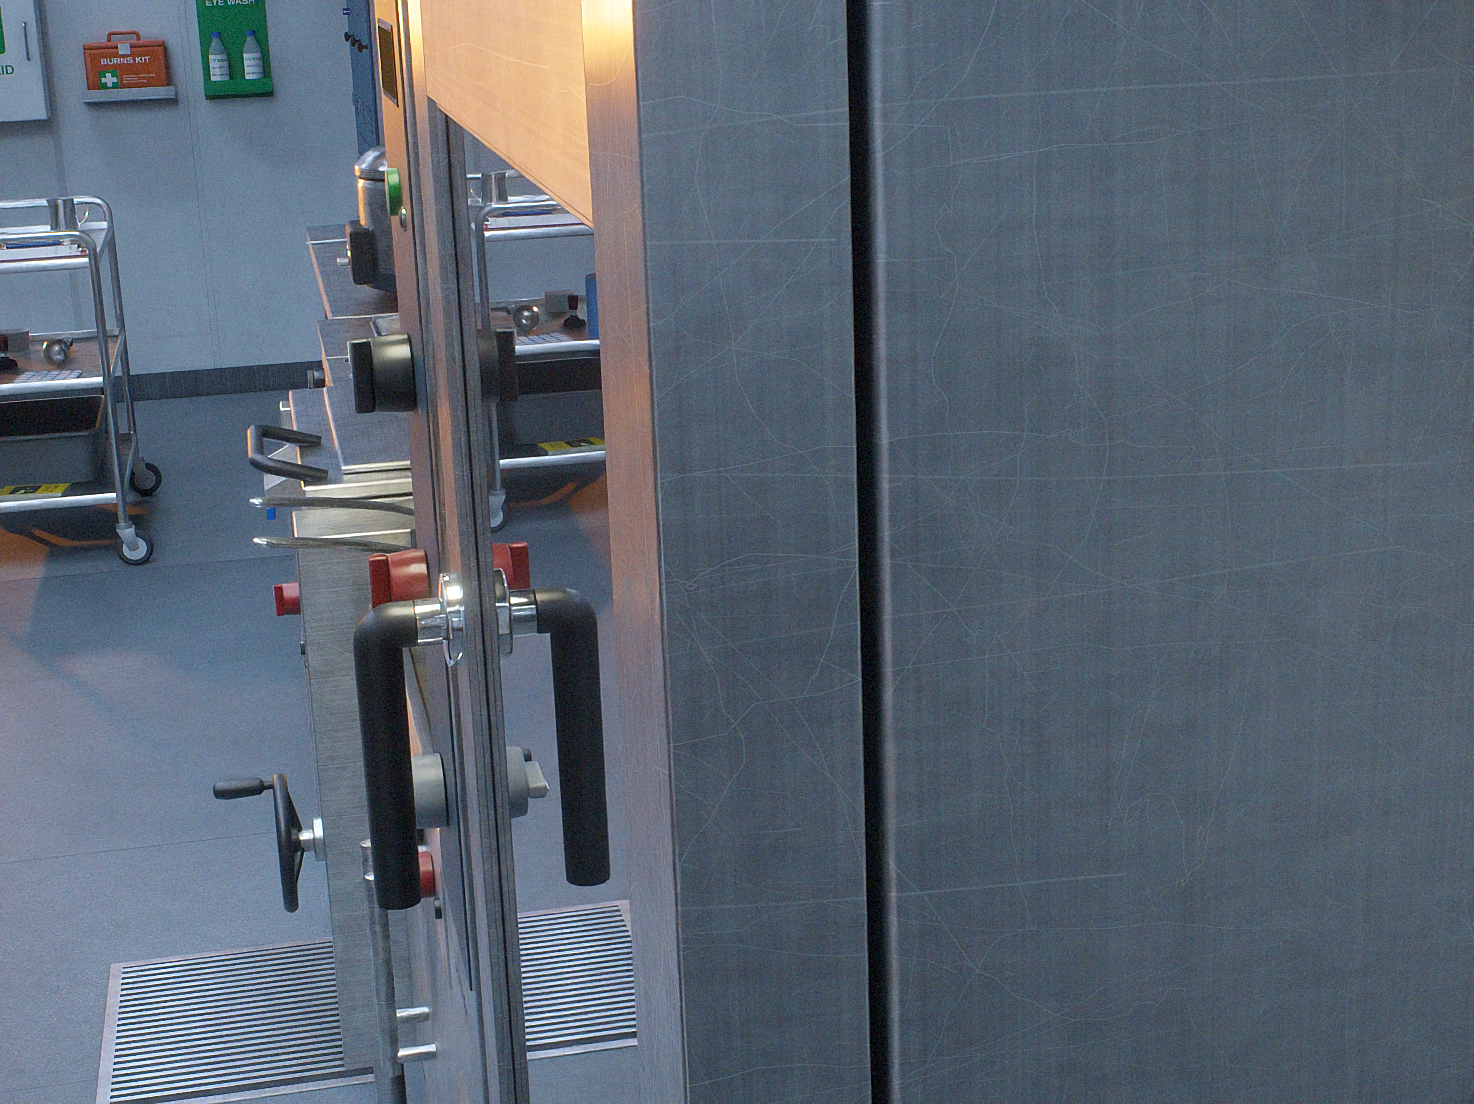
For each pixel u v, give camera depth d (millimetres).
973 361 519
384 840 1149
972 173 507
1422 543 557
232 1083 3322
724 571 519
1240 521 544
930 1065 565
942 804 547
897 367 515
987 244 512
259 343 8350
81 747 4747
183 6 7987
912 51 497
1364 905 580
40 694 5094
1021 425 526
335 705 2913
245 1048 3425
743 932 544
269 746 4711
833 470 518
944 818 548
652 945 582
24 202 6595
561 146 611
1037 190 512
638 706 567
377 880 1159
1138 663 548
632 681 573
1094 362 525
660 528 513
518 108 697
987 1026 566
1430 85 525
